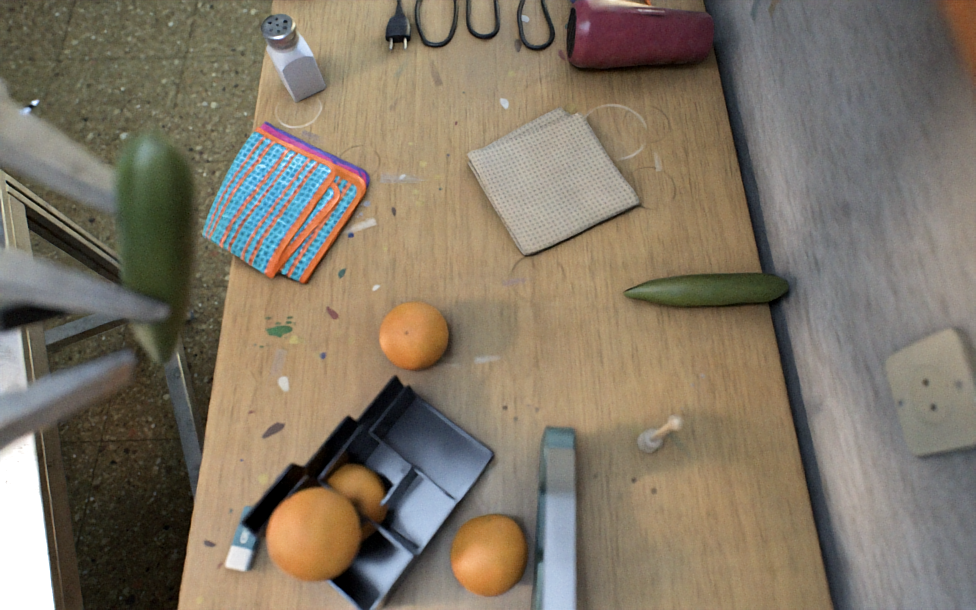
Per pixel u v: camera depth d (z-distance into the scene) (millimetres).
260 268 656
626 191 687
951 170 412
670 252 673
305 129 741
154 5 1911
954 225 411
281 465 588
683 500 573
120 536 1312
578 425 601
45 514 745
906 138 456
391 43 782
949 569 425
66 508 788
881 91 484
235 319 647
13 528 736
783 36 642
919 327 447
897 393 461
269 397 614
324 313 649
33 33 1867
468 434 577
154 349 349
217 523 568
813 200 591
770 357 626
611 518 567
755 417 603
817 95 578
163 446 1386
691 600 540
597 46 713
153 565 1290
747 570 549
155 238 285
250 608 540
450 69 776
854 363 530
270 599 543
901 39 459
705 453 590
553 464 474
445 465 584
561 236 670
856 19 514
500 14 811
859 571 532
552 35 789
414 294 656
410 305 587
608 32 705
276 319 646
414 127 741
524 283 660
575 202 684
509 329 640
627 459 588
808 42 592
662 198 700
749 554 554
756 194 721
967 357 396
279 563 424
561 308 649
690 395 612
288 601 542
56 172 283
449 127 741
